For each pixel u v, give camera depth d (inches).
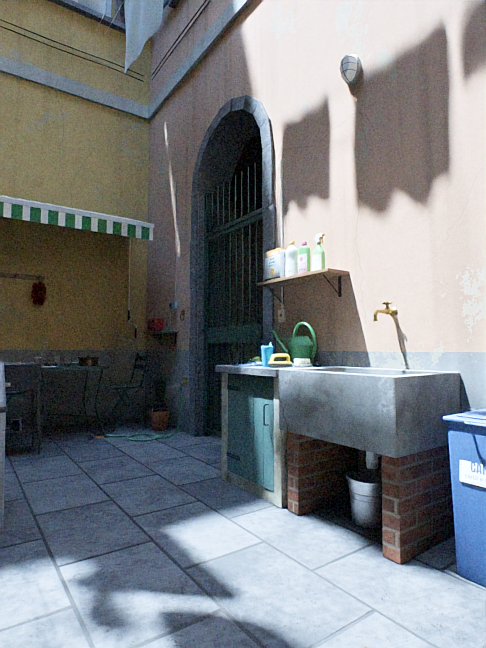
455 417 63.80
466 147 79.59
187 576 63.42
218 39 162.06
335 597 57.88
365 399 71.10
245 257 193.40
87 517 85.66
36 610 54.60
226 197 179.06
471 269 78.16
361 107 101.49
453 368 80.41
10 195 180.28
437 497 73.70
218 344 160.09
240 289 190.80
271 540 75.66
